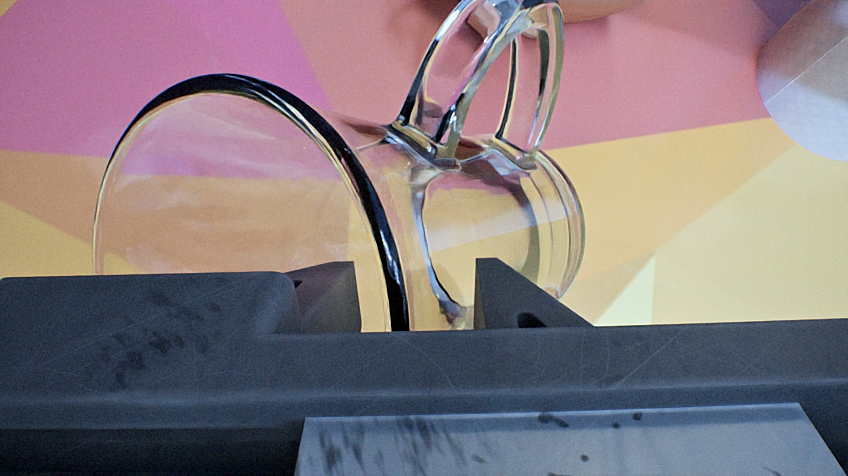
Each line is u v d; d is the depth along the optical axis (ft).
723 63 1.371
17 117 1.194
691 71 1.356
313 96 1.260
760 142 1.309
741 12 1.426
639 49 1.365
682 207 1.241
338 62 1.291
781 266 1.215
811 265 1.221
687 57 1.368
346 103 1.260
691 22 1.403
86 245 1.120
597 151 1.269
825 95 1.182
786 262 1.219
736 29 1.408
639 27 1.385
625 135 1.287
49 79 1.227
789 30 1.263
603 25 1.379
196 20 1.300
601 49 1.356
